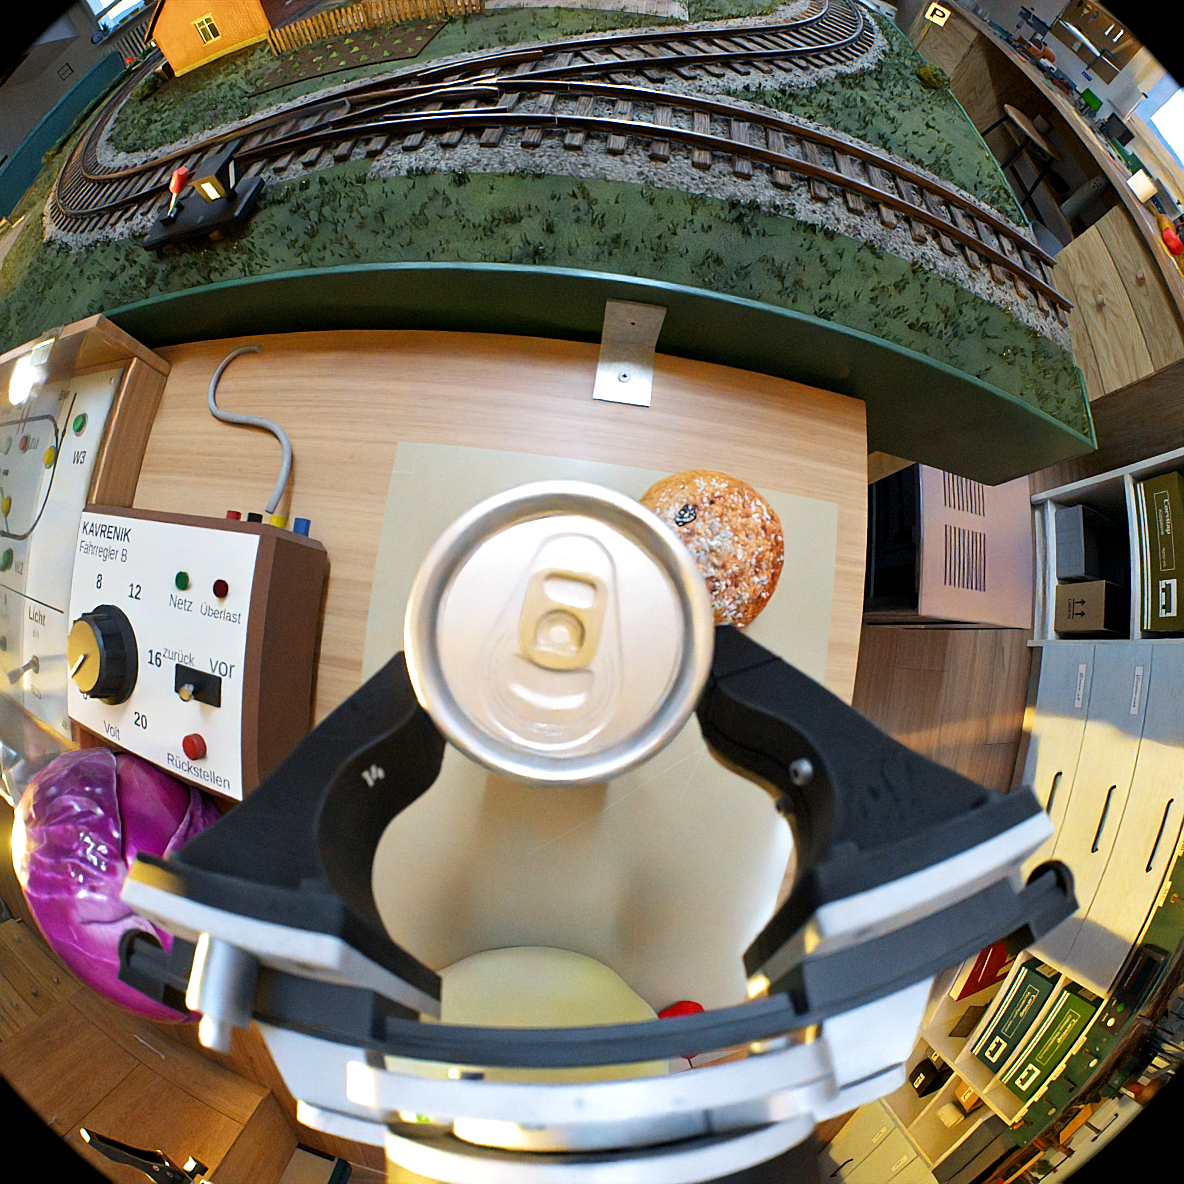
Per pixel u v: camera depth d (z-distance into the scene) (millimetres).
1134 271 536
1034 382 227
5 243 217
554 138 225
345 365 263
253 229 217
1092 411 894
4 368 175
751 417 268
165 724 178
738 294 221
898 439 323
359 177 221
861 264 228
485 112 215
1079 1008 391
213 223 200
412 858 238
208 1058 849
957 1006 907
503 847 241
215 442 256
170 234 198
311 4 247
